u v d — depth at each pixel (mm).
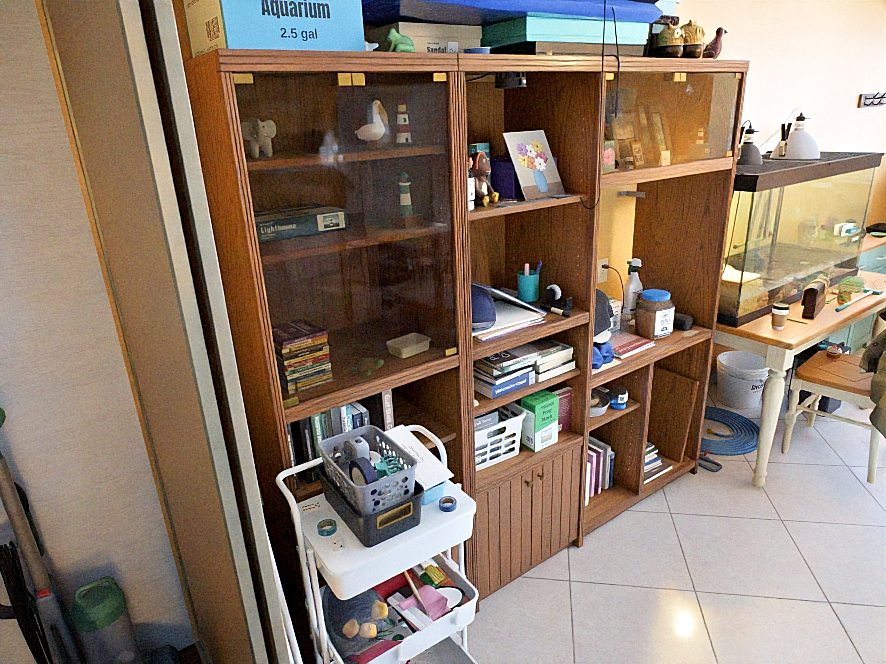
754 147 2694
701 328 2585
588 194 1925
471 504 1462
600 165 1877
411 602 1556
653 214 2675
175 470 1438
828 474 2782
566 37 1746
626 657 1908
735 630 1986
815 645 1917
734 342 2642
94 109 1111
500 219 2275
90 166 1386
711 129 2364
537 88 1995
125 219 1118
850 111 3906
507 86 1652
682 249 2597
